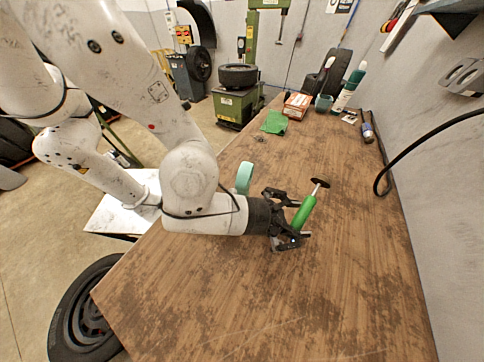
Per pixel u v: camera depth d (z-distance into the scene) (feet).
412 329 0.680
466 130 0.929
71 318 2.205
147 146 6.459
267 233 0.723
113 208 1.487
